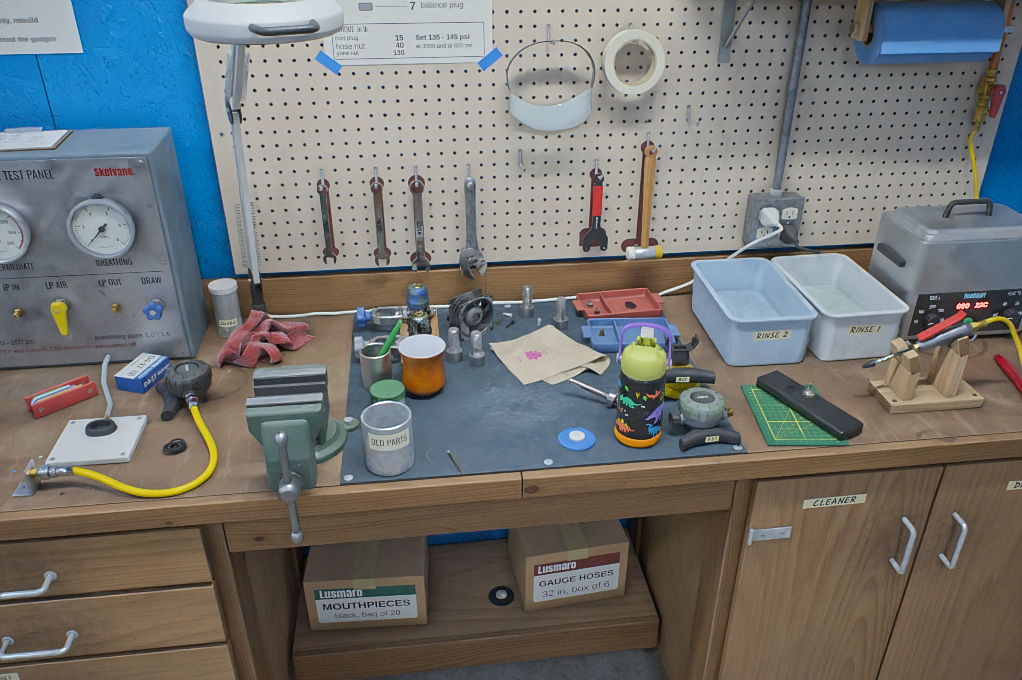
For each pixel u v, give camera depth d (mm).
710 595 1553
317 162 1590
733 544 1456
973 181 1795
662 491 1374
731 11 1550
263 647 1538
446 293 1763
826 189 1758
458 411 1434
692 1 1535
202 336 1645
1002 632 1645
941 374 1457
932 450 1368
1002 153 1801
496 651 1893
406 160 1611
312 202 1627
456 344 1560
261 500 1240
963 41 1483
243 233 1639
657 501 1384
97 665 1372
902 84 1667
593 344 1598
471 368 1556
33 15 1428
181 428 1391
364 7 1466
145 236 1454
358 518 1319
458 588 1996
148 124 1542
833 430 1368
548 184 1672
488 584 2008
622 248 1763
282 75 1530
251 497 1242
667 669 1916
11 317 1495
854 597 1536
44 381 1515
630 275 1800
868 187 1769
